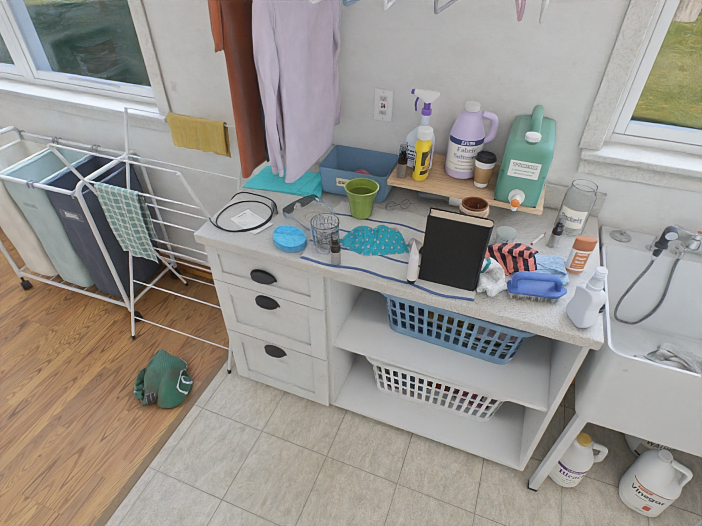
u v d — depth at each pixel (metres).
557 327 1.190
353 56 1.577
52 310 2.484
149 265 2.468
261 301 1.604
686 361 1.414
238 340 1.861
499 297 1.276
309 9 1.297
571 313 1.203
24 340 2.321
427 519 1.678
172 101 1.993
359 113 1.700
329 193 1.697
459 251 1.209
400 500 1.729
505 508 1.709
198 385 2.119
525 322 1.208
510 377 1.565
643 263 1.517
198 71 1.848
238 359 1.958
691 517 1.687
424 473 1.808
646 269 1.483
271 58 1.165
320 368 1.763
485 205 1.291
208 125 1.810
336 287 1.544
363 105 1.674
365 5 1.461
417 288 1.302
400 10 1.432
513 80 1.436
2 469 1.813
